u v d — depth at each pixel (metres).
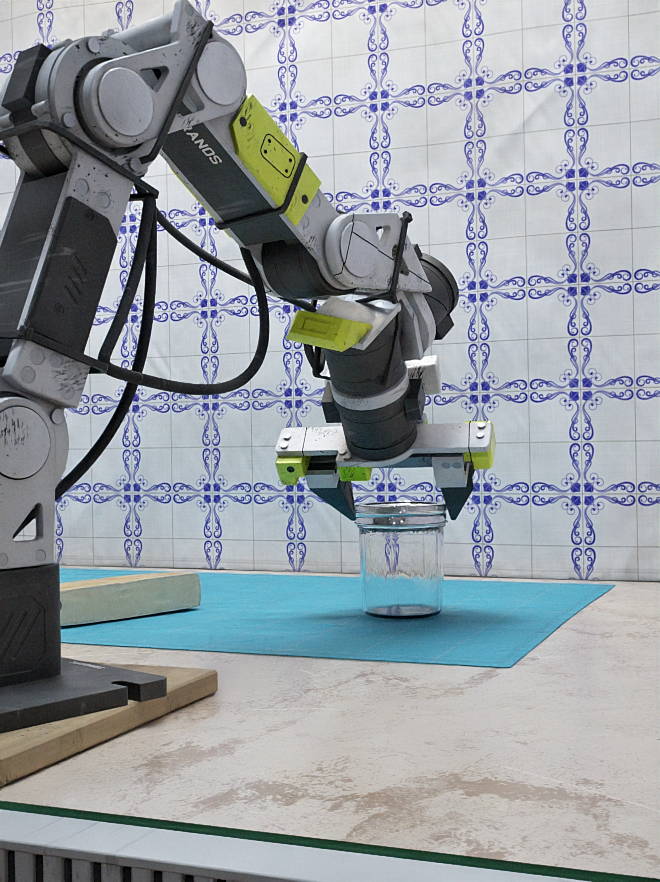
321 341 0.790
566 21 1.165
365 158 1.249
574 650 0.787
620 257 1.152
